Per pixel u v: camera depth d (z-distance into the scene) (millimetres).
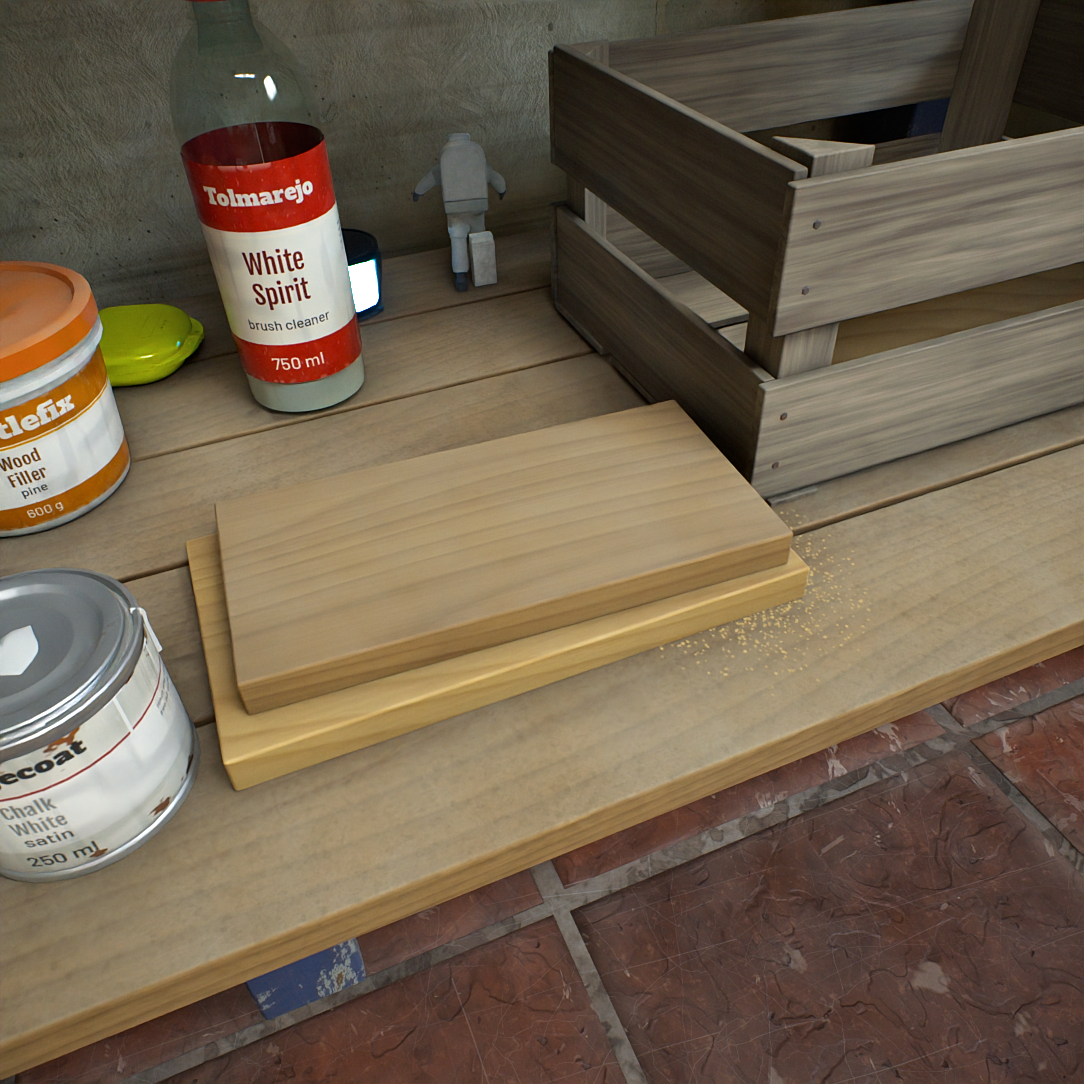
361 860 320
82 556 451
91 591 319
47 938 301
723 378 446
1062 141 385
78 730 284
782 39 577
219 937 300
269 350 512
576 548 386
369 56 658
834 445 449
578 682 379
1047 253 424
